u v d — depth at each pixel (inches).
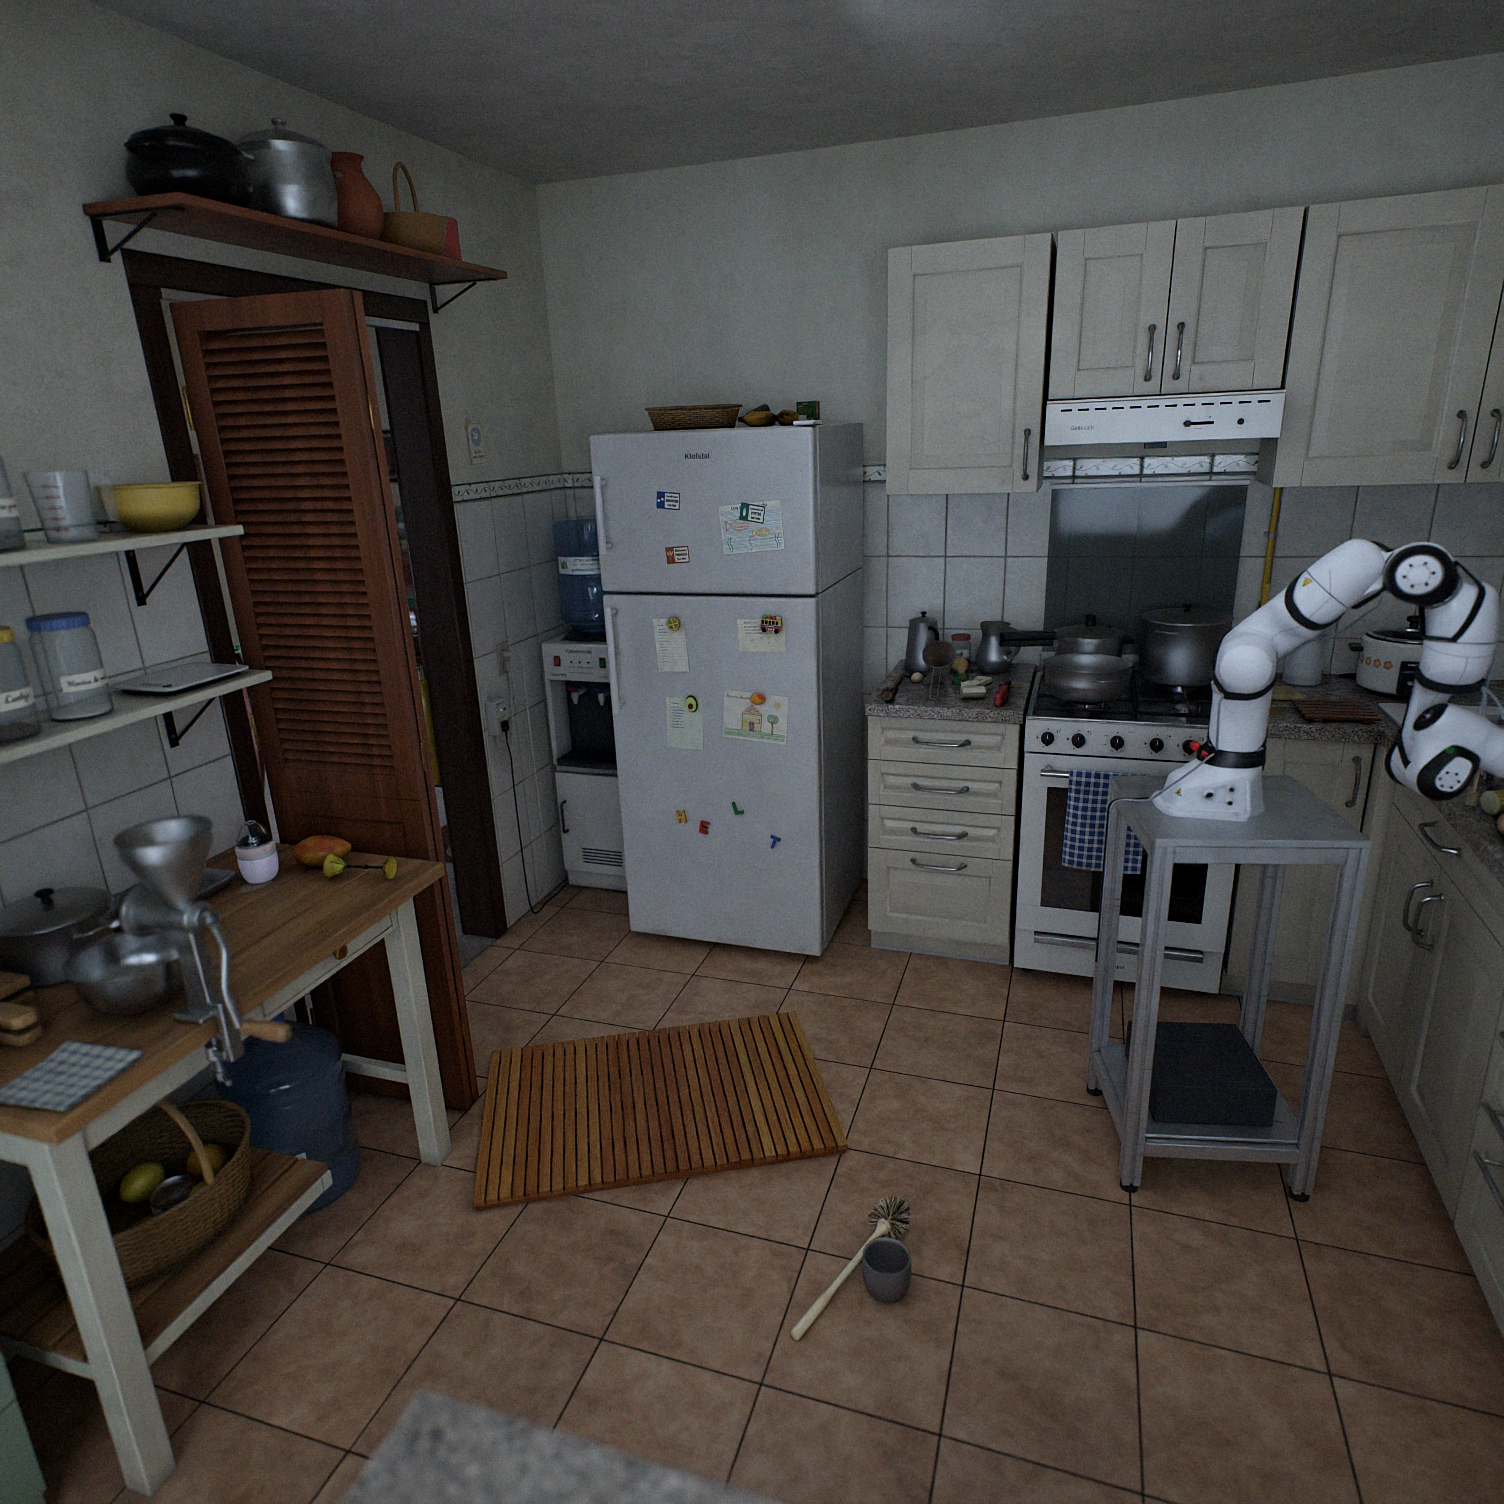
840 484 122.74
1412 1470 67.10
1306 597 77.39
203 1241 74.88
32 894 77.85
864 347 130.94
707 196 131.44
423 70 94.22
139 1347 66.68
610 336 141.38
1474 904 81.16
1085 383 112.56
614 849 150.25
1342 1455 68.14
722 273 133.82
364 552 87.08
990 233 122.27
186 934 65.00
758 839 127.30
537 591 145.26
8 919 71.08
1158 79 105.41
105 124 79.74
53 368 76.92
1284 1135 89.08
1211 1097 89.83
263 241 90.31
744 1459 69.09
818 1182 93.62
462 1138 101.43
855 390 132.96
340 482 85.71
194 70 86.96
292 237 88.94
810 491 111.37
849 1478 67.61
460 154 122.18
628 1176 94.22
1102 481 126.64
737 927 132.49
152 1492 68.59
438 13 81.86
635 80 98.80
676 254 134.98
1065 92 108.11
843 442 122.74
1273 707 112.23
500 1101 104.61
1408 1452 68.22
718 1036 114.18
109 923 64.15
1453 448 103.68
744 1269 84.38
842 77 100.30
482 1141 98.82
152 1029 65.75
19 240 74.07
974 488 119.81
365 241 93.81
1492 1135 75.22
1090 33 91.82
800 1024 115.86
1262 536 122.85
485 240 128.07
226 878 85.77
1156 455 123.83
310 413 84.93
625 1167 94.53
